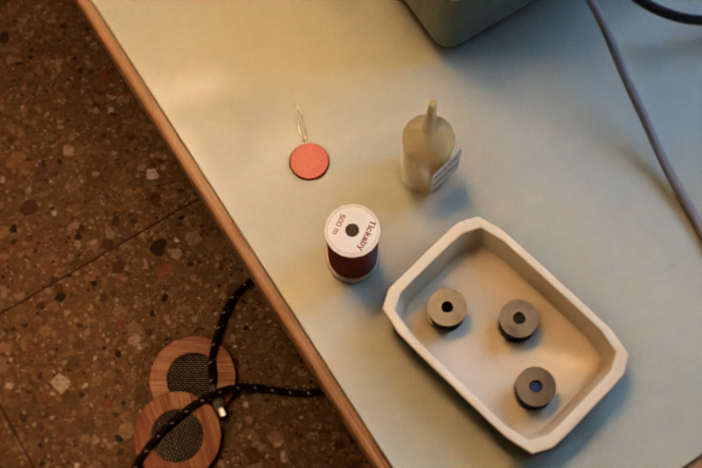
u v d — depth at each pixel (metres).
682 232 0.647
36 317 1.427
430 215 0.652
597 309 0.633
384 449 0.610
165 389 1.386
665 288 0.637
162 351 1.401
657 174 0.659
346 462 1.365
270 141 0.668
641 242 0.646
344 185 0.659
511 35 0.688
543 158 0.663
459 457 0.608
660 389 0.619
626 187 0.656
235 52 0.687
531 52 0.684
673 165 0.660
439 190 0.657
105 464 1.368
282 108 0.675
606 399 0.617
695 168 0.659
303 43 0.688
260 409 1.387
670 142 0.665
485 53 0.685
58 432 1.380
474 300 0.633
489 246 0.635
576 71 0.680
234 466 1.365
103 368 1.405
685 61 0.681
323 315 0.634
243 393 1.393
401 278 0.617
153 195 1.477
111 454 1.371
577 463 0.607
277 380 1.398
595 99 0.674
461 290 0.635
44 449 1.374
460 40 0.668
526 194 0.656
